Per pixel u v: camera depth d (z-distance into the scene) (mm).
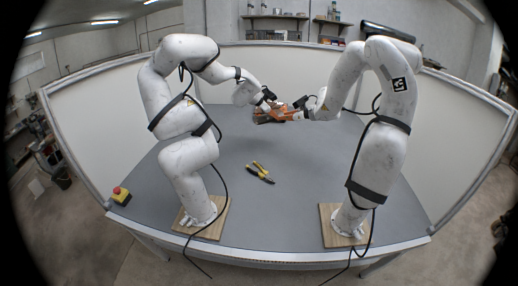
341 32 1888
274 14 1721
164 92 375
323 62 1266
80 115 426
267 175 751
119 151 669
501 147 177
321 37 1964
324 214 574
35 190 937
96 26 3062
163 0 3154
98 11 2109
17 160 1161
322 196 667
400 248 421
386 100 285
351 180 337
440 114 486
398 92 253
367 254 433
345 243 466
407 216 527
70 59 2770
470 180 310
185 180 414
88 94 452
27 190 949
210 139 437
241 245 491
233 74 571
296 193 686
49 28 1268
